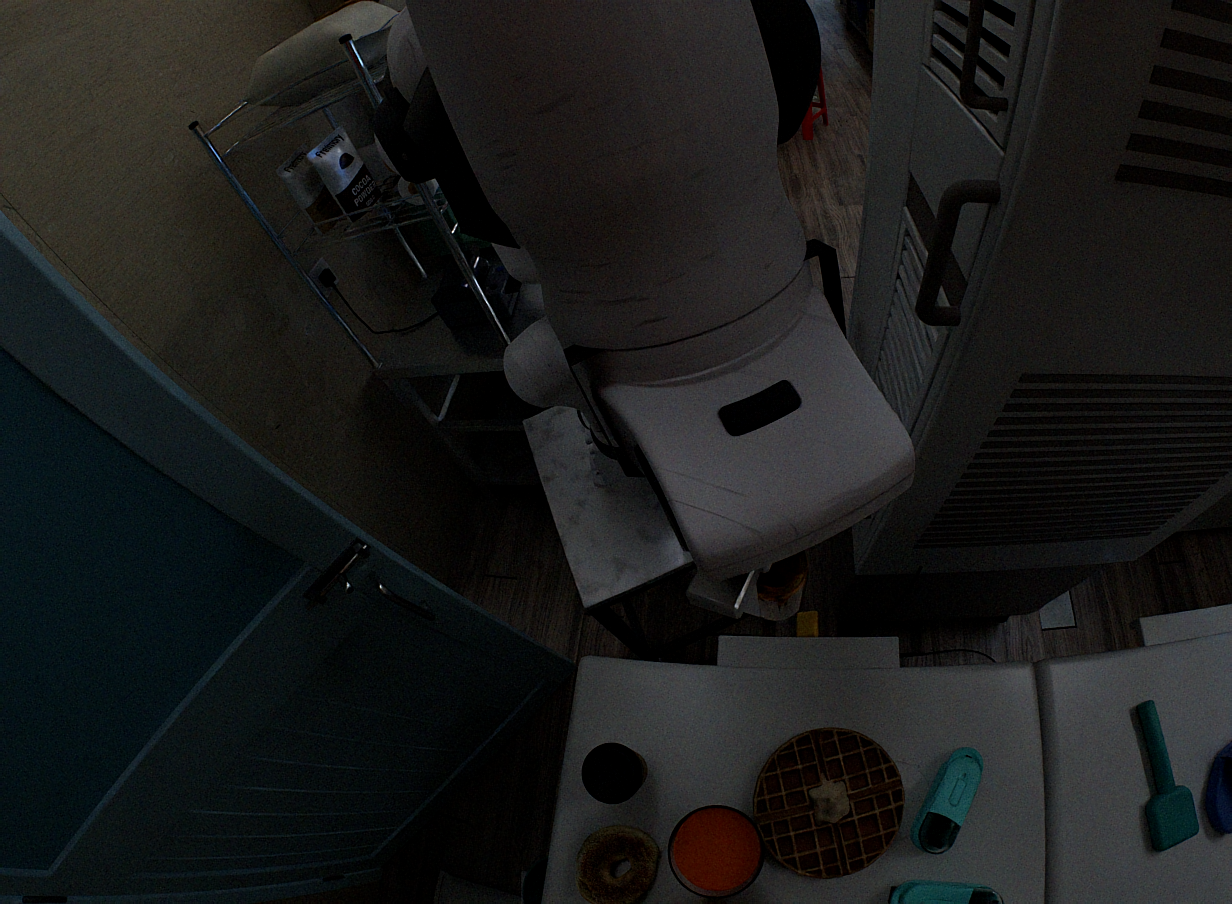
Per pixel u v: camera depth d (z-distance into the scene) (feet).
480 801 4.199
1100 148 0.740
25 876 1.065
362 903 3.507
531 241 0.425
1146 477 1.657
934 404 1.595
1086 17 0.550
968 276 1.228
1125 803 1.201
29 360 0.865
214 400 2.890
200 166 2.586
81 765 1.315
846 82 11.236
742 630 4.694
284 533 1.790
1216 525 3.465
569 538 2.921
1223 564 3.473
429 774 3.717
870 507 0.393
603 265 0.405
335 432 4.063
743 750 1.774
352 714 2.637
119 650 1.381
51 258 1.721
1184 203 0.751
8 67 1.212
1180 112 0.600
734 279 0.408
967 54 0.784
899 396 2.073
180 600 1.548
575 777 1.838
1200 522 3.455
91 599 1.243
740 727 1.828
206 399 2.832
